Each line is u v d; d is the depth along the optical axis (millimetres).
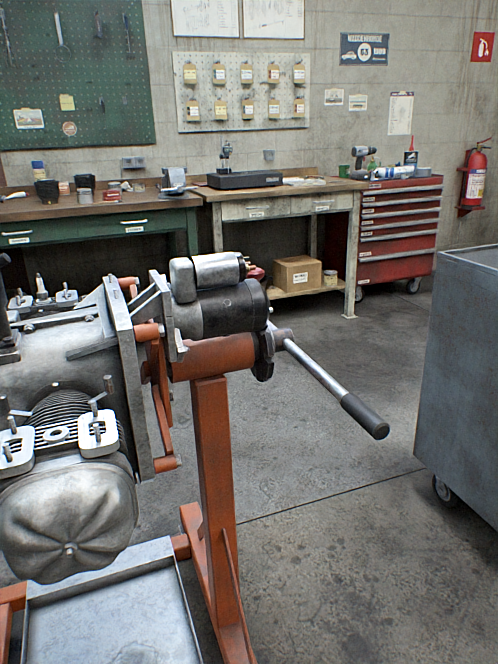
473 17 3573
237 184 2826
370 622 1287
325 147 3546
